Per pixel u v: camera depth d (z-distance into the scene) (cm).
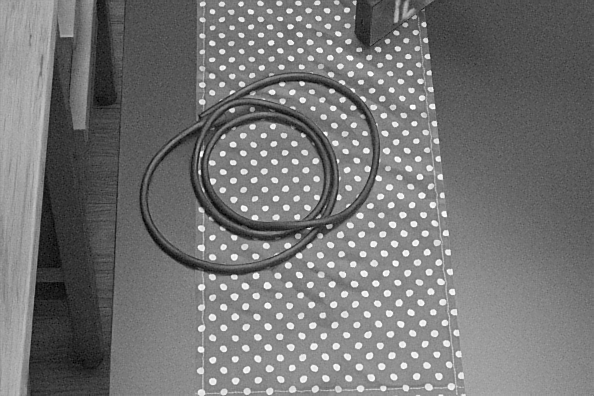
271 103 166.9
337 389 148.3
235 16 175.3
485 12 176.5
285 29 174.3
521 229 159.4
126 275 155.3
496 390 148.7
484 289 155.2
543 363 150.5
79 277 222.8
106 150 265.4
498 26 175.3
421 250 157.6
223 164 163.4
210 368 149.4
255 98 166.8
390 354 150.6
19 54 157.1
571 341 151.9
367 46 173.1
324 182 161.5
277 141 165.3
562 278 156.1
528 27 175.3
